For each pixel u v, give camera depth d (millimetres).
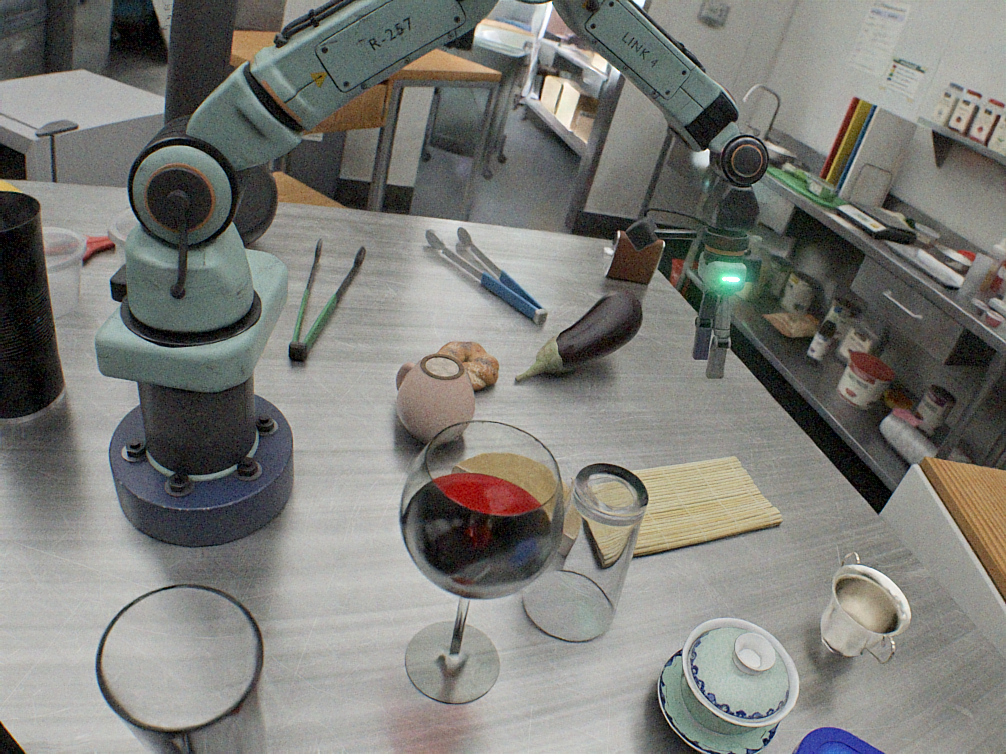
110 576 371
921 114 2881
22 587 322
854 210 2448
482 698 433
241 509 446
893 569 743
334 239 960
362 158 2974
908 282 2059
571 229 3818
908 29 2933
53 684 285
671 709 464
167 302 360
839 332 3038
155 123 1166
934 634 660
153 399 394
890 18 3025
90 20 2743
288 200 1848
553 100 5696
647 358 994
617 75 3415
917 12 2882
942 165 2785
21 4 2108
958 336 1900
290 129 369
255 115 345
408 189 3182
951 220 2744
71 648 312
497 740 408
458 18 384
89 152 1006
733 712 427
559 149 5572
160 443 413
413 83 1816
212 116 334
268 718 349
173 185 330
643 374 947
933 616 687
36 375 432
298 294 793
